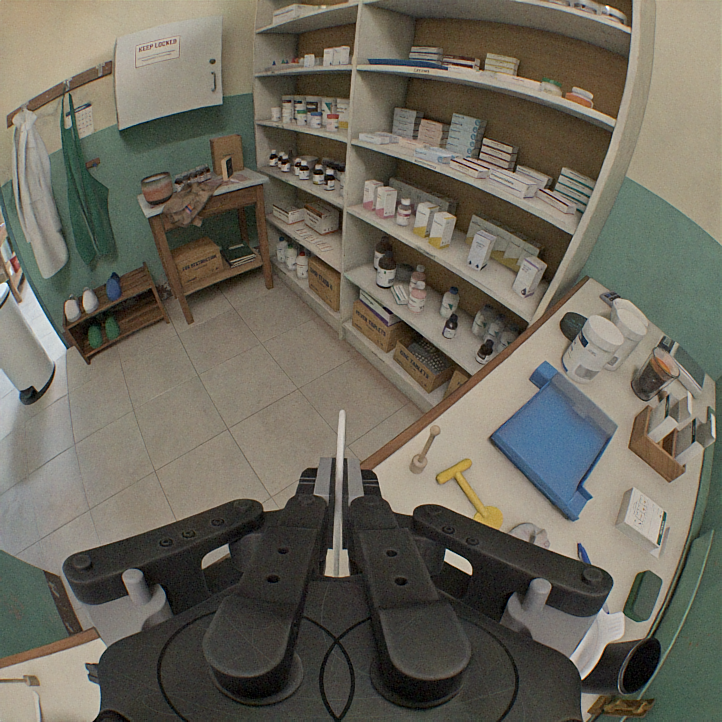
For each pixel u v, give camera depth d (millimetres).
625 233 710
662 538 335
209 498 1172
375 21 687
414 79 936
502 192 724
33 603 445
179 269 1634
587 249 753
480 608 66
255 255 1953
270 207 1893
